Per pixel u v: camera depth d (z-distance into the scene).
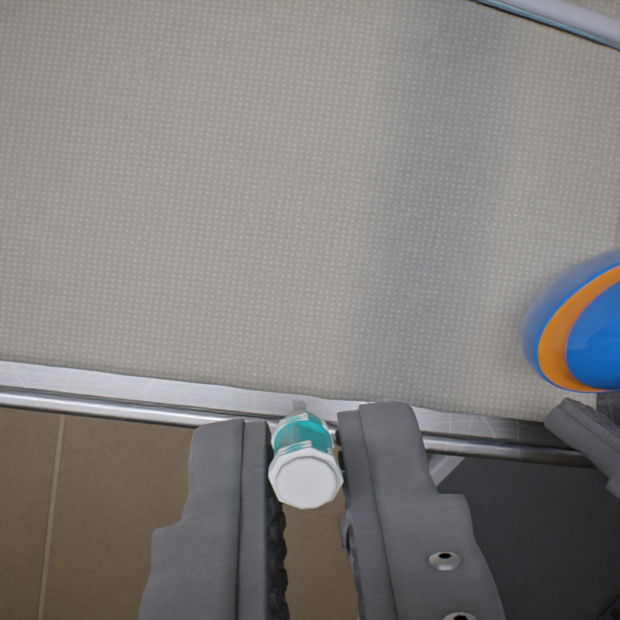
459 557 0.134
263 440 0.174
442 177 0.402
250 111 0.399
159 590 0.136
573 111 0.400
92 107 0.398
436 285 0.406
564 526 1.045
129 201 0.402
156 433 1.259
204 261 0.405
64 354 0.409
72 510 1.268
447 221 0.404
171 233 0.403
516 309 0.408
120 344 0.408
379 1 0.395
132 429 1.258
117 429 1.258
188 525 0.150
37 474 1.263
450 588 0.129
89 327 0.408
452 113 0.400
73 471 1.263
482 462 1.038
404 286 0.406
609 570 1.050
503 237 0.404
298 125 0.400
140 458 1.262
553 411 0.342
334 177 0.401
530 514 1.044
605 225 0.405
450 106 0.399
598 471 1.040
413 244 0.405
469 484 1.040
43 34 0.396
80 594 1.279
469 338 0.407
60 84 0.397
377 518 0.147
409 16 0.395
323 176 0.402
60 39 0.396
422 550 0.137
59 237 0.403
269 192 0.402
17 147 0.400
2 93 0.397
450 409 0.411
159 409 0.413
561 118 0.400
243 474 0.164
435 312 0.407
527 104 0.400
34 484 1.264
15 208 0.402
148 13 0.394
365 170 0.401
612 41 0.387
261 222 0.403
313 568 1.277
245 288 0.405
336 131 0.400
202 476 0.165
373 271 0.405
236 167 0.401
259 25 0.395
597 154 0.401
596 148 0.401
